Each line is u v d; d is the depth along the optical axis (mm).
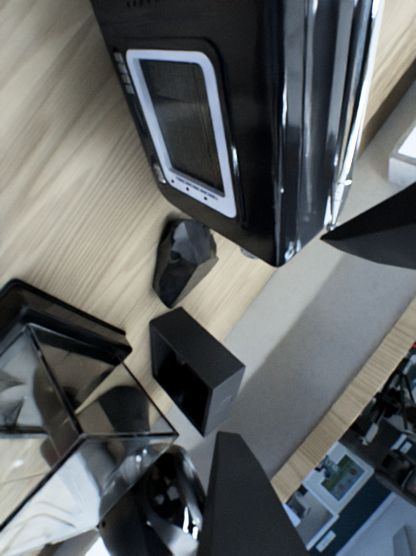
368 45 75
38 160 132
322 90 87
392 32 272
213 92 91
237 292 337
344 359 308
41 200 143
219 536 71
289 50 69
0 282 150
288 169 97
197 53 85
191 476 276
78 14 112
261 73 75
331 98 92
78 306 194
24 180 133
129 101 139
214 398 217
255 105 84
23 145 125
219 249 269
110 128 147
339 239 80
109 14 105
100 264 189
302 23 67
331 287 339
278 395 328
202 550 70
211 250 240
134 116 145
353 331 313
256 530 76
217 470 89
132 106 141
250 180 109
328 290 340
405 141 299
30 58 109
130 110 144
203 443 349
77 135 138
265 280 371
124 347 216
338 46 81
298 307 350
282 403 323
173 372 309
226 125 97
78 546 379
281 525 81
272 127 85
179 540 196
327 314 331
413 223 50
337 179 111
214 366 223
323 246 359
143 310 242
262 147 93
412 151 293
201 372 218
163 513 200
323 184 120
